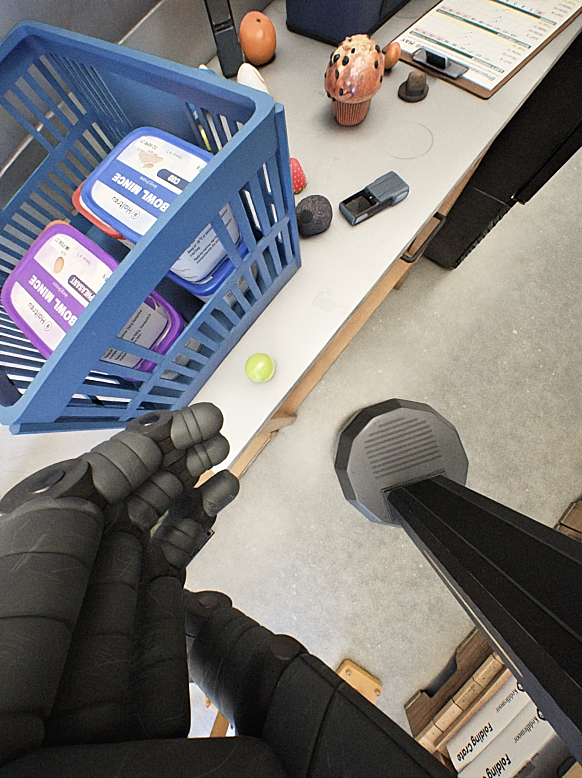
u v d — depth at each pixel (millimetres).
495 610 286
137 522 73
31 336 160
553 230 1080
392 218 283
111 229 249
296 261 273
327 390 1144
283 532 1092
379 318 1151
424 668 933
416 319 1125
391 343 1128
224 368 288
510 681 749
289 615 1040
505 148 602
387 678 948
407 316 1133
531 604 268
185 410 85
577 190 1085
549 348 1021
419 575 987
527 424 999
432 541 474
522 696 696
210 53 359
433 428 818
